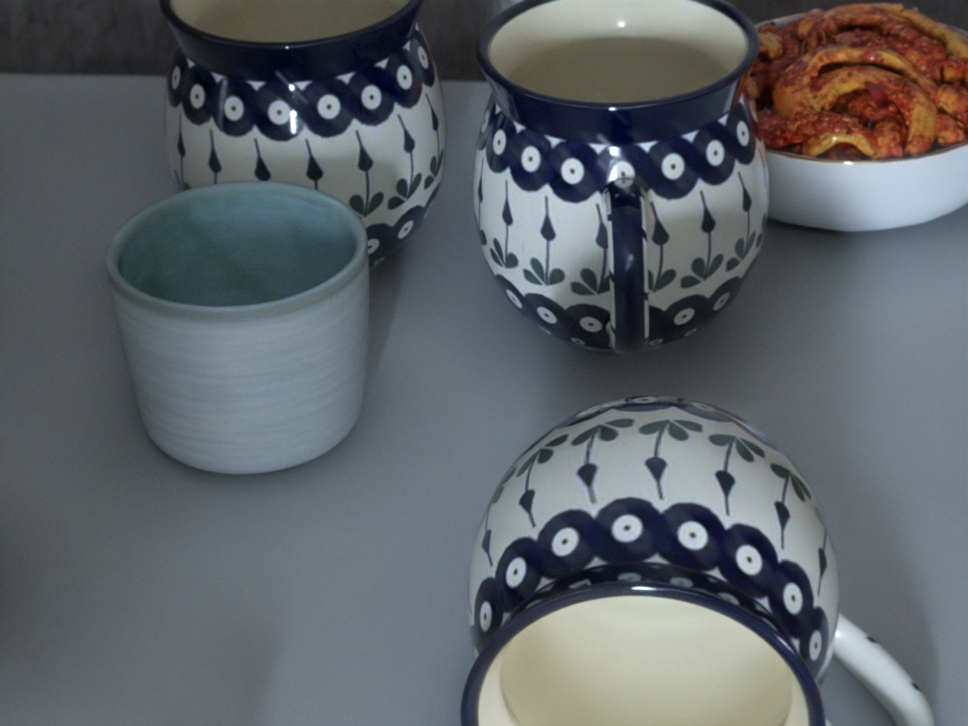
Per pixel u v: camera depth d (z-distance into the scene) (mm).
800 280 1040
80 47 1280
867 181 1028
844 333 1007
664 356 1000
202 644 872
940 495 922
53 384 1001
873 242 1061
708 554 743
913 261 1048
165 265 968
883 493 924
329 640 871
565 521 754
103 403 989
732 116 959
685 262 959
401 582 894
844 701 836
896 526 908
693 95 932
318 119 993
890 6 1107
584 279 960
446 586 891
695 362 995
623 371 992
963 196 1047
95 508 935
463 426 967
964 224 1069
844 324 1013
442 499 931
